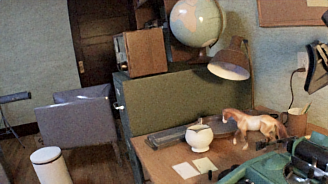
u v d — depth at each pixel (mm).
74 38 3224
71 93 2591
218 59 812
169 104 1134
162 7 2280
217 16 1153
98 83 3460
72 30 3192
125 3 3331
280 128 706
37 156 1647
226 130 961
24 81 3253
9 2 2920
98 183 1987
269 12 1016
